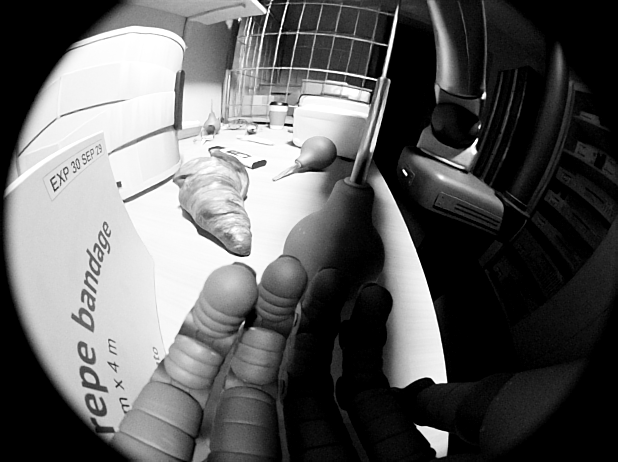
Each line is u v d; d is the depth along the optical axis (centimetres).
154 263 10.6
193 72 42.9
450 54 13.2
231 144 37.3
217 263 12.0
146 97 11.6
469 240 36.7
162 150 17.6
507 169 24.9
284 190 21.8
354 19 73.7
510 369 53.1
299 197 20.9
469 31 7.8
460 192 23.0
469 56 11.7
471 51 10.8
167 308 8.3
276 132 53.3
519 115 17.0
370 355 5.2
